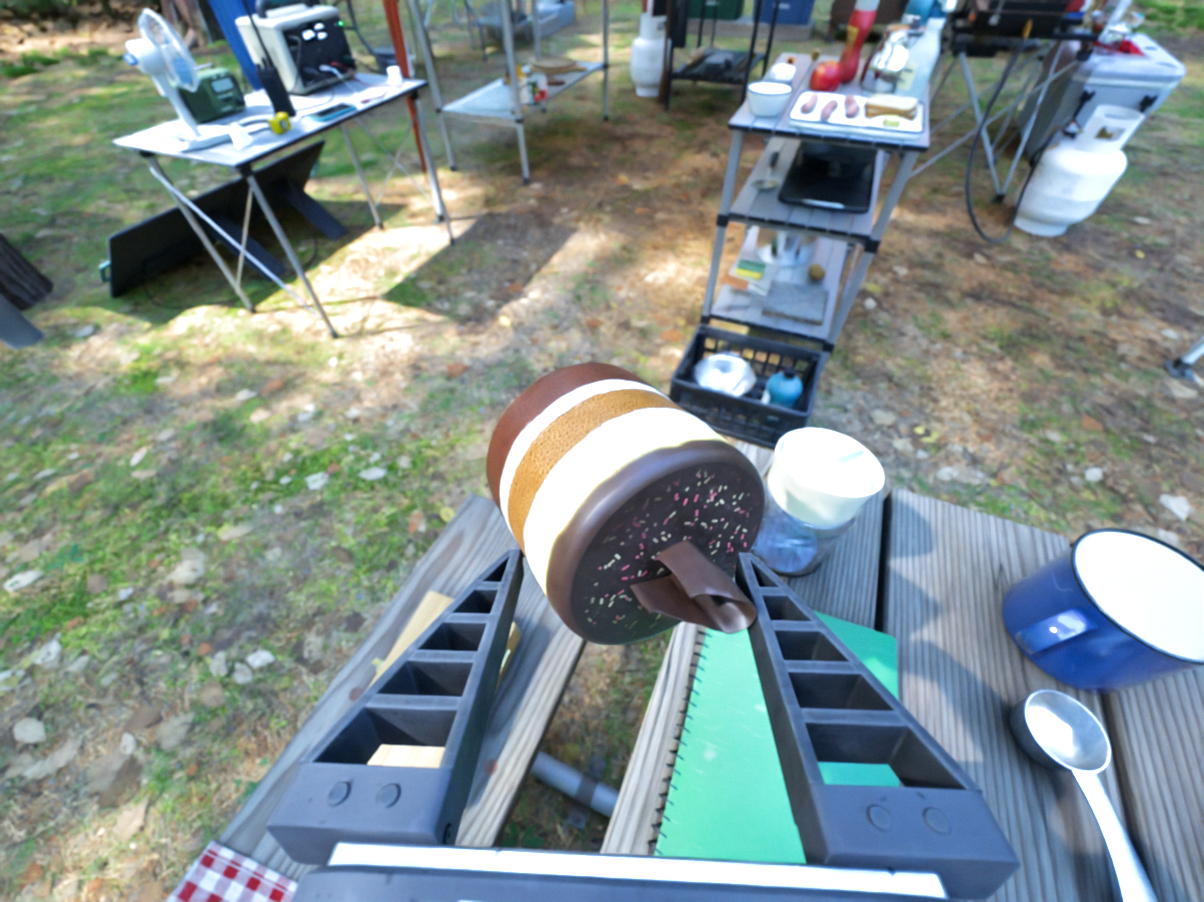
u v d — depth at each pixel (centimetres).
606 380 18.0
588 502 13.7
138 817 89.7
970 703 32.7
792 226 130.7
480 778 56.3
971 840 9.2
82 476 141.4
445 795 10.2
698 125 326.9
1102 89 243.3
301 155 221.1
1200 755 30.6
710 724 31.1
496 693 62.1
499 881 8.6
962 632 35.7
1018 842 28.0
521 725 59.7
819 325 154.3
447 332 183.0
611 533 13.9
